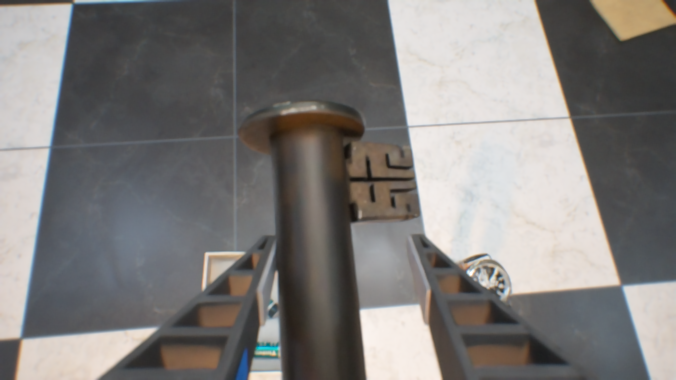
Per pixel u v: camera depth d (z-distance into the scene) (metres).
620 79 0.553
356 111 0.118
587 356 0.434
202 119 0.504
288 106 0.109
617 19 0.579
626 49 0.570
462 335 0.083
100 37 0.537
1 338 0.414
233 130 0.501
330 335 0.104
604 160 0.511
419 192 0.486
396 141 0.507
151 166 0.481
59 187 0.468
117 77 0.518
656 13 0.586
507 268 0.461
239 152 0.492
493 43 0.563
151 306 0.430
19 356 0.409
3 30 0.533
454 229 0.473
